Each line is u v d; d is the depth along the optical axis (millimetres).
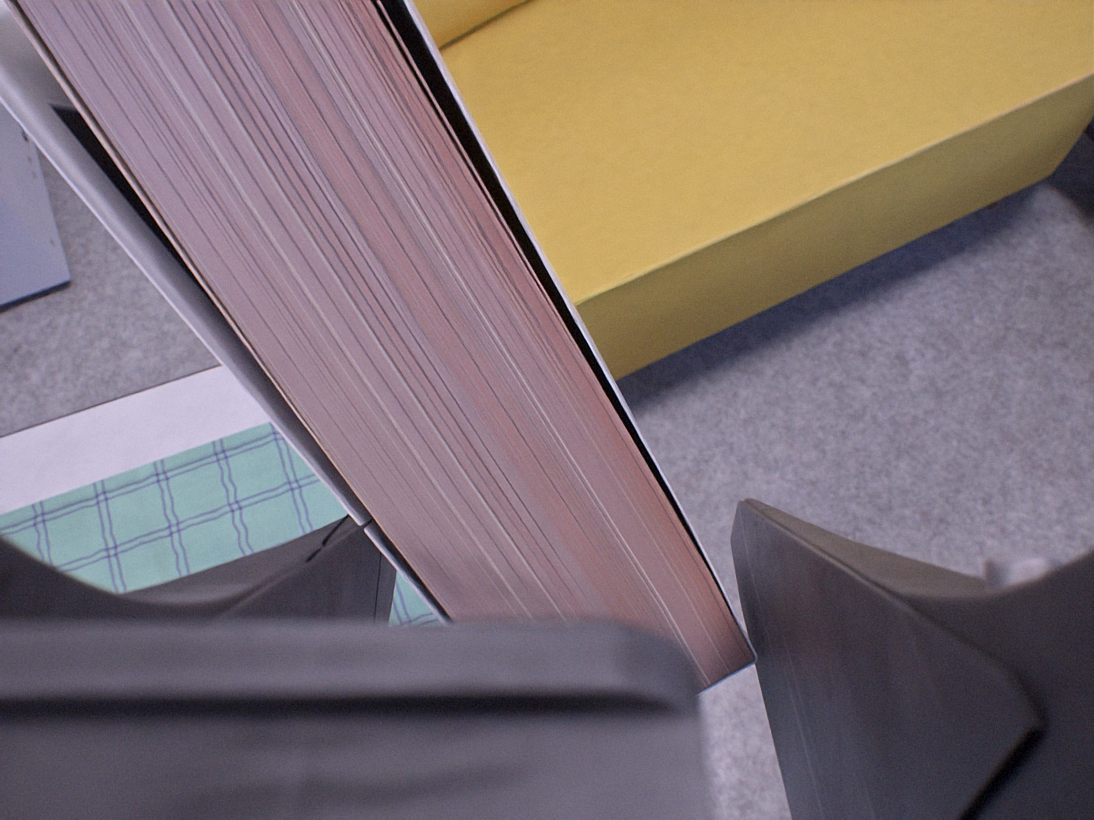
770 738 1315
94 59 118
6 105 119
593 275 1142
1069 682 61
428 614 567
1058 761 63
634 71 1292
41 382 1558
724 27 1335
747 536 147
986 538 1461
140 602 71
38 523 589
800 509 1477
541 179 1202
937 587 89
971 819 76
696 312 1304
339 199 124
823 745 112
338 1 118
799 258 1326
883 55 1317
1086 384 1594
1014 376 1599
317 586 113
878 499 1488
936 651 79
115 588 571
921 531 1464
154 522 591
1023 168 1471
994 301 1671
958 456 1526
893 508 1481
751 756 1304
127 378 1564
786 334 1630
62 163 123
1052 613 63
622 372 1362
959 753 76
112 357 1583
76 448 615
